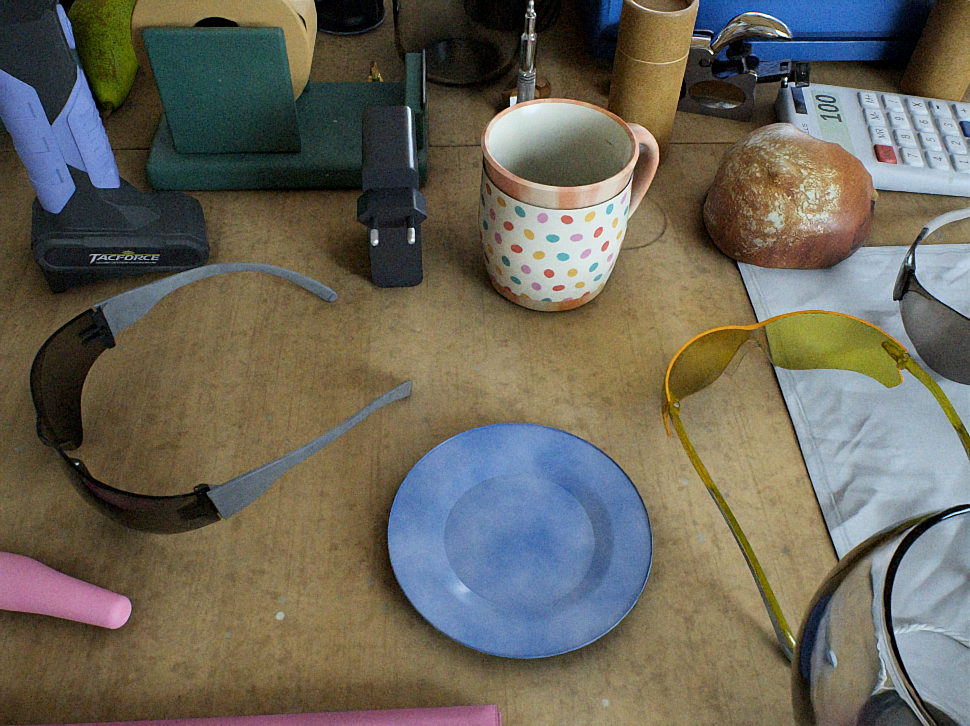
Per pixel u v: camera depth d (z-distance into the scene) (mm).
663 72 532
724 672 364
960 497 421
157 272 514
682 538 405
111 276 505
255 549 397
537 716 350
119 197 481
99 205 473
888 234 550
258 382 461
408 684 358
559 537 399
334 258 525
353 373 466
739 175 507
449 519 404
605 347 482
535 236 449
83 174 456
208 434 438
